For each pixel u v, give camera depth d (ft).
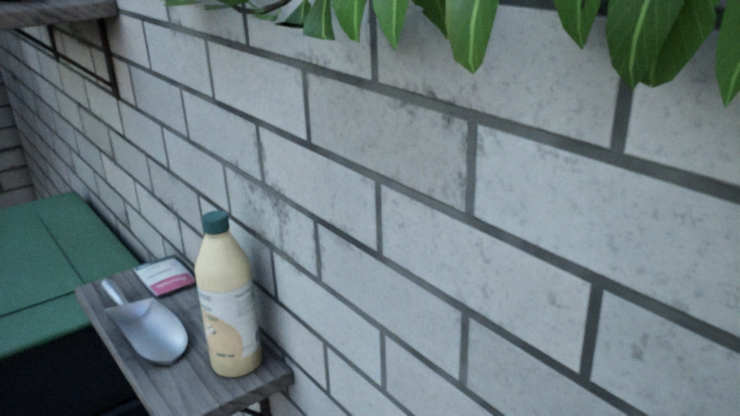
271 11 1.807
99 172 4.618
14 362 3.409
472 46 1.015
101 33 3.469
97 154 4.500
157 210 3.662
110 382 3.828
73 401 3.722
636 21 0.849
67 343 3.556
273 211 2.380
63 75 4.651
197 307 3.123
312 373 2.525
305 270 2.304
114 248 4.310
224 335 2.537
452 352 1.713
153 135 3.309
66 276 3.968
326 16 1.387
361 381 2.199
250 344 2.606
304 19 1.552
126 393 3.931
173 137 3.061
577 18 0.977
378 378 2.093
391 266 1.834
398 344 1.928
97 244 4.371
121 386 3.888
